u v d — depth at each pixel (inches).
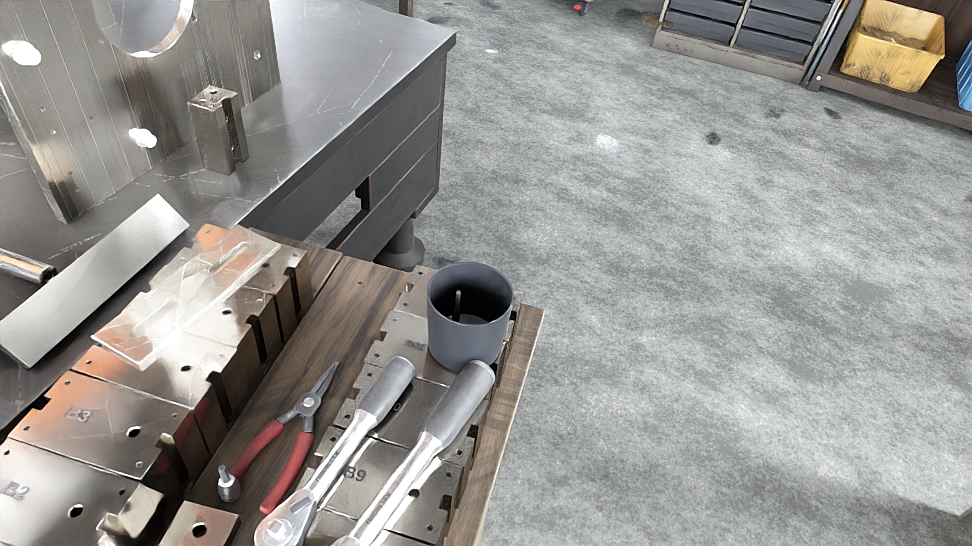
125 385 23.71
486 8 113.49
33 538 19.77
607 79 100.13
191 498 24.46
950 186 88.69
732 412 59.41
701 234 76.54
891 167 90.57
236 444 26.14
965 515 53.67
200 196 36.16
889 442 58.79
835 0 95.53
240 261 28.16
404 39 51.10
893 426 60.05
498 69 99.03
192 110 35.08
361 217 50.90
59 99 30.71
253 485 25.04
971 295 73.66
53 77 30.03
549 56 103.49
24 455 21.54
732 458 56.09
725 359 63.68
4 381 27.09
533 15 113.36
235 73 40.57
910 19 107.12
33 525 20.03
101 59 31.89
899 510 54.19
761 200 82.32
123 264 31.00
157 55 34.78
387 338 26.34
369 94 45.08
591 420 57.37
